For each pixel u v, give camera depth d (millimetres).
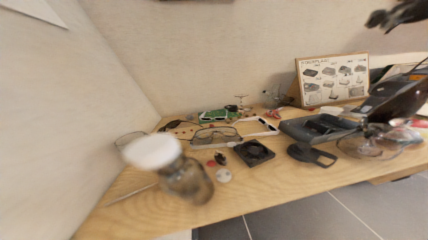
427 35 596
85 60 269
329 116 357
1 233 117
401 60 684
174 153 92
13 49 162
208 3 349
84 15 306
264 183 206
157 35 376
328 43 516
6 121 139
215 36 411
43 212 146
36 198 144
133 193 206
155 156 77
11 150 137
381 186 745
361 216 616
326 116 366
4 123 137
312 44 504
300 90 497
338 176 204
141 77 456
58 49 219
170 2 331
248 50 467
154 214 177
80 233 164
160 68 447
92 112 248
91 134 233
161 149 80
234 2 359
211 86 547
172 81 492
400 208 630
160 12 341
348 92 535
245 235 592
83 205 187
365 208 646
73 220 171
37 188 147
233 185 208
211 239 591
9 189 128
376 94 362
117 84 353
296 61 474
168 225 162
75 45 256
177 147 98
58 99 196
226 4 358
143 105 469
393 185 744
